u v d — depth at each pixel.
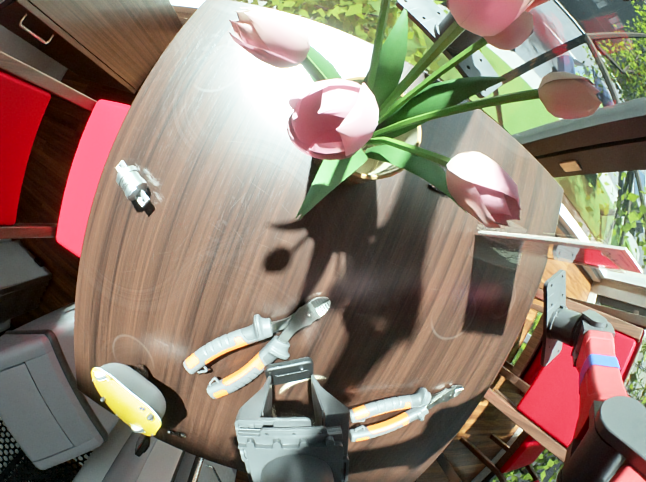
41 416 0.237
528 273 0.327
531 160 0.310
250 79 0.253
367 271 0.291
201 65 0.242
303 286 0.284
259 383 0.289
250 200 0.268
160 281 0.263
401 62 0.141
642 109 0.220
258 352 0.285
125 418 0.225
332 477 0.139
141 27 0.562
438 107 0.143
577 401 0.355
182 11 0.748
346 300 0.292
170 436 0.282
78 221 0.458
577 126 0.504
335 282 0.288
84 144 0.441
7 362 0.204
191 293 0.269
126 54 0.592
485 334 0.326
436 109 0.145
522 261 0.323
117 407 0.221
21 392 0.212
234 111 0.255
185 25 0.230
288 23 0.076
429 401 0.302
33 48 0.379
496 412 1.301
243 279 0.275
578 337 0.259
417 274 0.300
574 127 0.518
